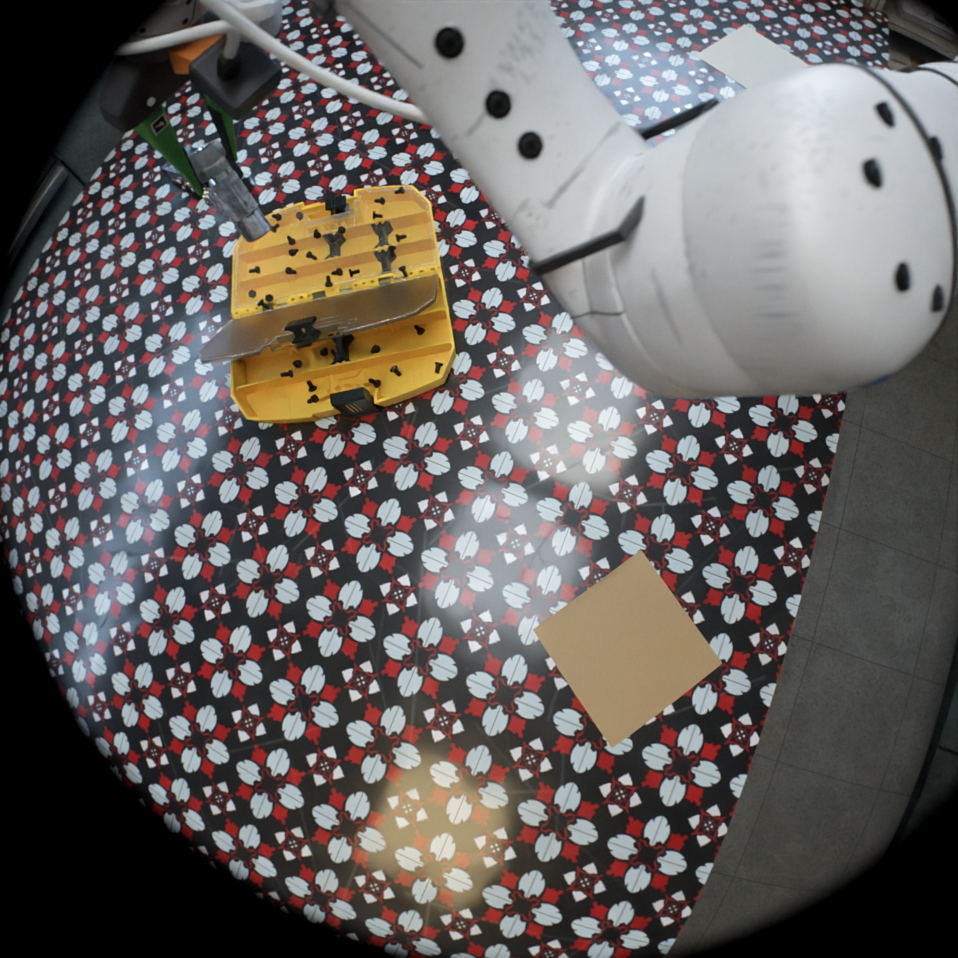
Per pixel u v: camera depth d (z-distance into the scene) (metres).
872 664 1.129
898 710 1.091
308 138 0.748
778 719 1.099
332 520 0.567
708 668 0.512
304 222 0.693
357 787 0.480
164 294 0.666
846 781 1.046
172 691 0.507
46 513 0.570
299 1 0.875
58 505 0.573
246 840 0.457
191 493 0.578
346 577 0.547
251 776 0.481
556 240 0.158
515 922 0.435
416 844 0.462
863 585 1.188
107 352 0.640
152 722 0.495
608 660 0.517
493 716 0.502
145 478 0.584
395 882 0.448
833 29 0.827
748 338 0.120
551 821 0.469
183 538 0.561
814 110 0.100
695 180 0.117
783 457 0.581
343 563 0.552
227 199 0.381
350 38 0.825
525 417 0.601
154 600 0.538
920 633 1.146
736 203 0.107
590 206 0.157
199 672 0.514
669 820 0.467
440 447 0.591
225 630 0.529
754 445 0.586
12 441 0.601
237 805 0.470
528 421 0.600
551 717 0.501
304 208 0.669
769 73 0.780
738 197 0.106
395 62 0.125
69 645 0.518
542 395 0.610
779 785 1.052
